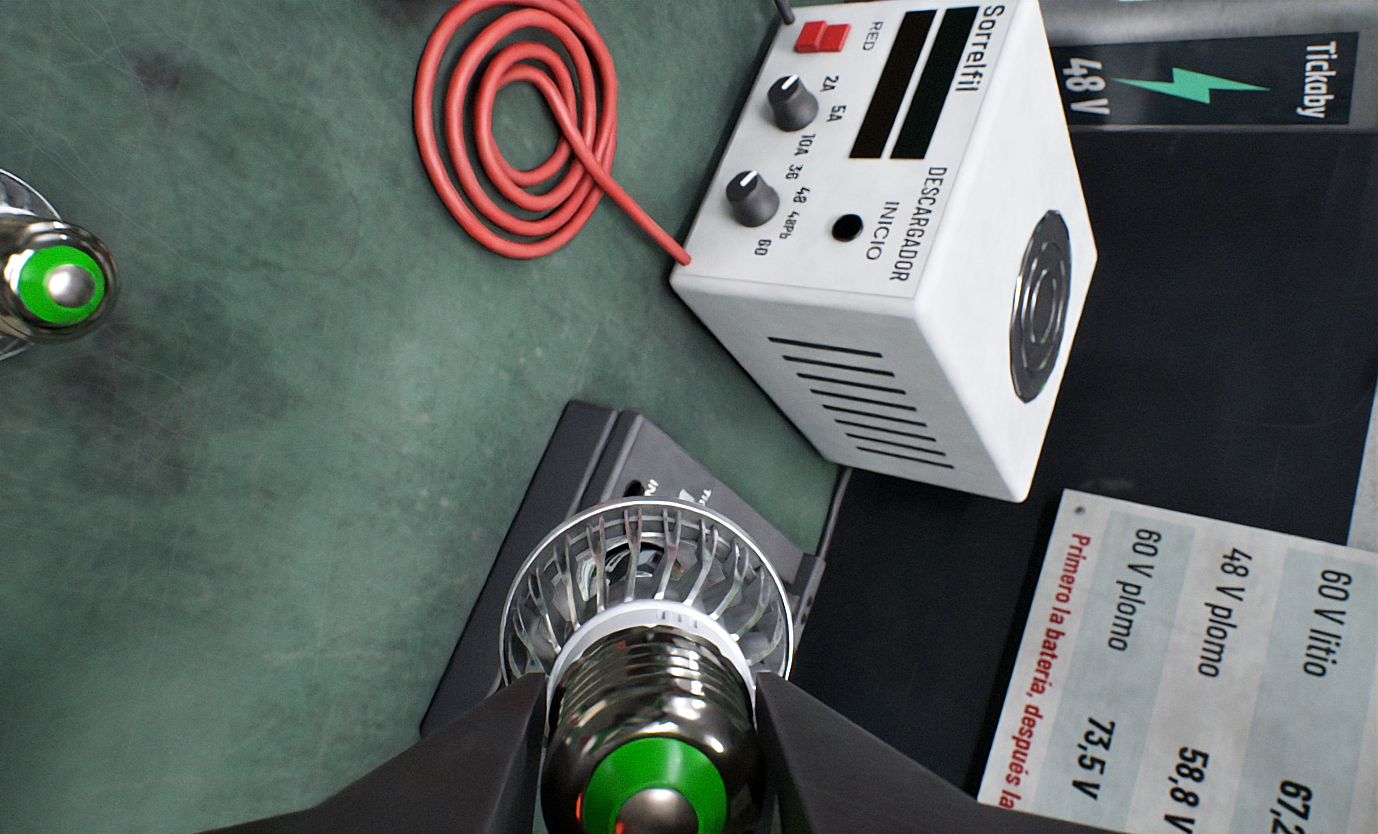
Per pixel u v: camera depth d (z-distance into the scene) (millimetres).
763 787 112
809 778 97
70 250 199
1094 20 473
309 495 321
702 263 442
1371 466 545
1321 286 601
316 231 308
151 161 264
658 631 127
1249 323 612
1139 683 531
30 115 240
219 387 290
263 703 319
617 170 422
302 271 306
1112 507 579
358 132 315
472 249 362
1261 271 623
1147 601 548
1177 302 640
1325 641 500
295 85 295
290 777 333
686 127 457
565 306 408
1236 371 603
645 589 142
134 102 258
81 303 198
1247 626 519
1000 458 496
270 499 310
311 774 340
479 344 372
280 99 292
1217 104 485
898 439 523
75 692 270
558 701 125
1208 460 587
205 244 280
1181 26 452
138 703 285
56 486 258
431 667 378
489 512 391
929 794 93
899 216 402
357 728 353
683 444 497
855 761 101
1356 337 579
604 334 432
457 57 342
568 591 142
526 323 391
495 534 396
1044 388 538
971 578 623
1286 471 564
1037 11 430
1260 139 664
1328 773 475
